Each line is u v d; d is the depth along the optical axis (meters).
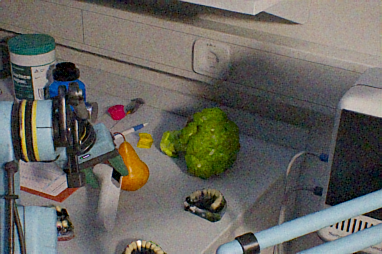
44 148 0.622
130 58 1.461
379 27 1.187
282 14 1.132
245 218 1.189
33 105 0.627
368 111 0.732
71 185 0.981
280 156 1.357
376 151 0.745
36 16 1.561
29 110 0.623
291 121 1.381
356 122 0.740
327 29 1.243
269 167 1.315
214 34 1.311
